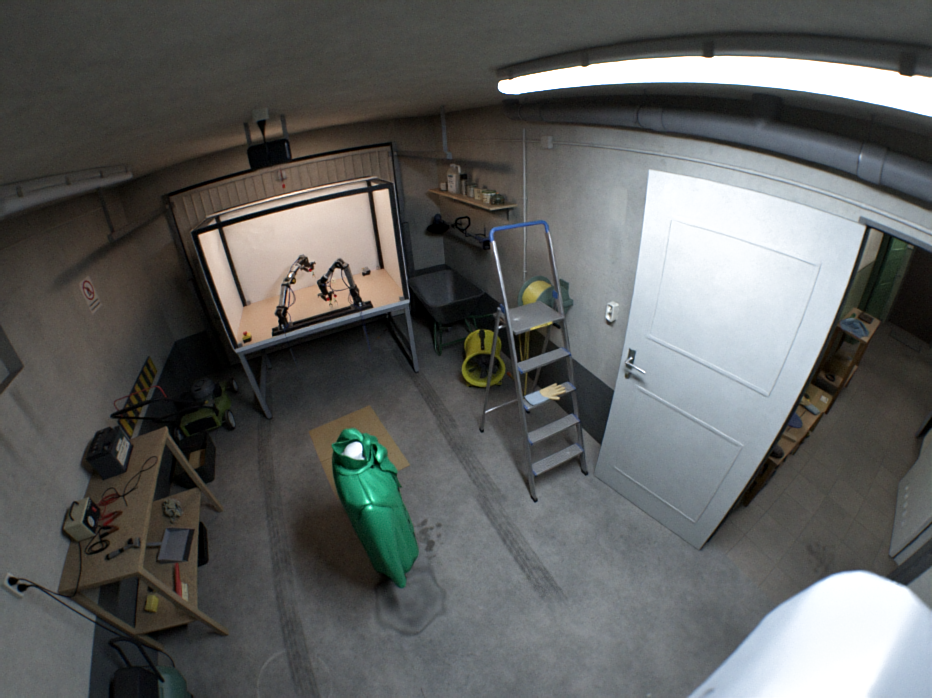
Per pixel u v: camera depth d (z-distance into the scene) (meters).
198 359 3.700
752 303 1.262
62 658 0.762
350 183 3.325
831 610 0.337
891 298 3.906
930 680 0.162
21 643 0.608
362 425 3.078
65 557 1.075
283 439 2.962
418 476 2.623
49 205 1.414
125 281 2.513
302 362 3.940
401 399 3.346
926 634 0.204
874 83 0.253
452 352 3.937
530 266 2.918
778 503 2.104
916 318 3.675
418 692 1.442
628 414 2.054
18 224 1.139
